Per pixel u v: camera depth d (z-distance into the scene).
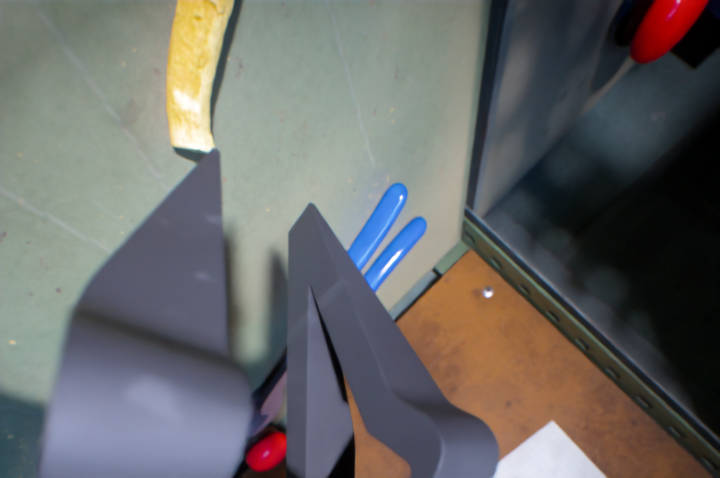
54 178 0.128
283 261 0.239
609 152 0.379
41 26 0.101
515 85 0.259
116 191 0.144
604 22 0.273
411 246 0.303
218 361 0.050
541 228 0.397
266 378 0.346
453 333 0.403
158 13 0.114
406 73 0.192
